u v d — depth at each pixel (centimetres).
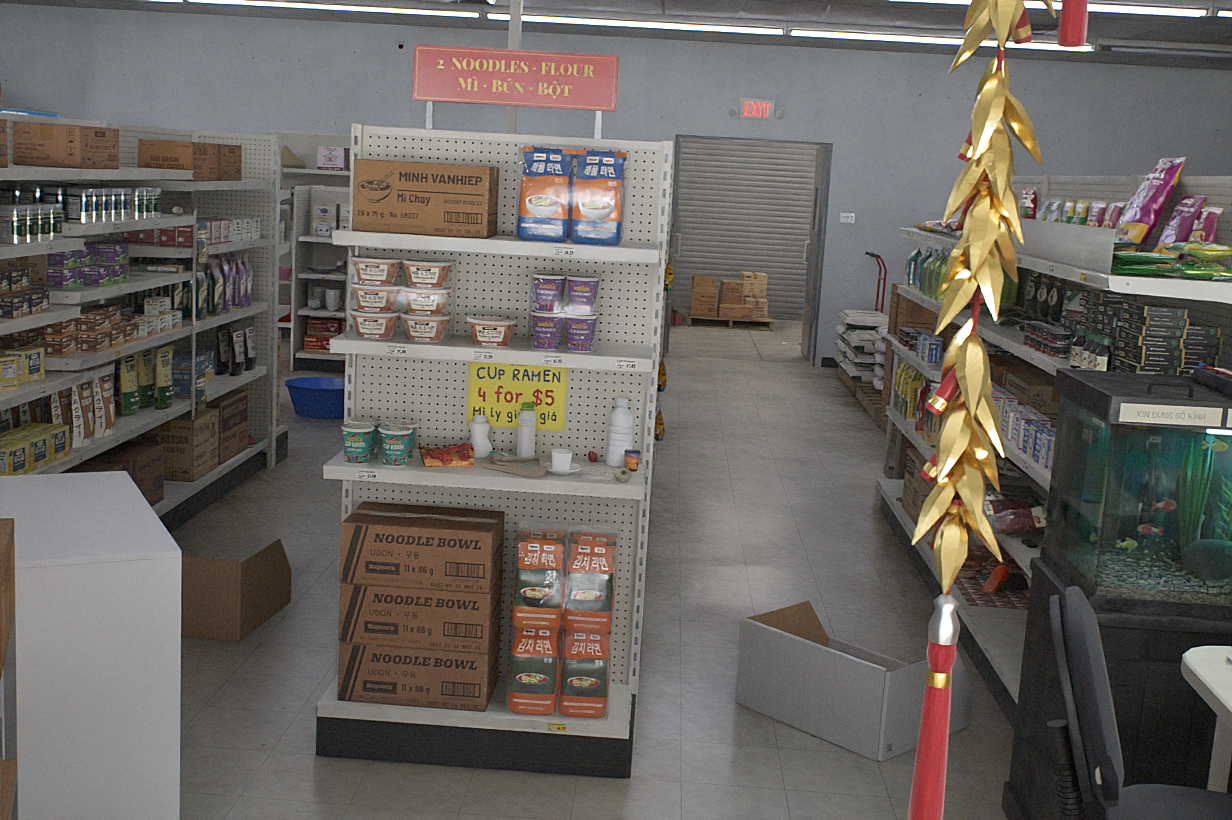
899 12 1020.0
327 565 607.0
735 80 1323.5
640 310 417.3
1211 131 1310.8
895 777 422.4
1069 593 281.0
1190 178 447.1
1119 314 414.4
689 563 643.3
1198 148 1313.9
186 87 1348.7
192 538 636.8
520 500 428.5
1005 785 402.1
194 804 378.8
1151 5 872.0
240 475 743.3
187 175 630.3
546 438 424.9
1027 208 626.9
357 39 1333.8
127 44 1344.7
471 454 408.5
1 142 459.9
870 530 724.9
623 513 427.6
